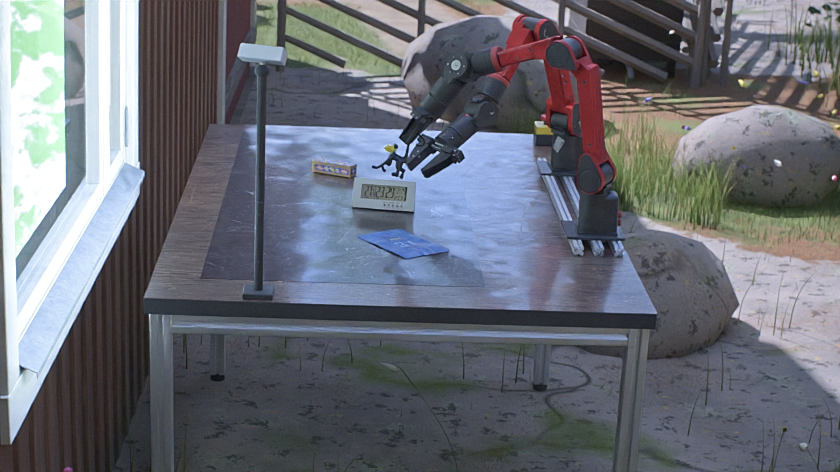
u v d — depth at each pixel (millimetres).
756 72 9829
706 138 6966
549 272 3492
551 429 4601
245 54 3129
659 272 5197
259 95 3149
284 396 4749
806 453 4500
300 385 4834
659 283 5192
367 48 9226
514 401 4786
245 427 4525
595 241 3652
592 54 9454
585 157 3636
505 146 4544
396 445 4455
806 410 4798
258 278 3255
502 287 3384
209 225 3714
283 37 9147
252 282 3347
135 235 4560
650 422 4674
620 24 9217
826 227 6627
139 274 4601
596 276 3479
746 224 6662
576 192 4038
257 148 3180
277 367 4962
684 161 7033
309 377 4897
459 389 4857
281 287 3325
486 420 4644
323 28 9192
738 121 6972
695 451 4491
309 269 3441
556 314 3262
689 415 4733
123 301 4313
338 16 11064
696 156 6953
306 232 3691
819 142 6966
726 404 4822
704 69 9337
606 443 4522
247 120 8040
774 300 5755
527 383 4923
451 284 3387
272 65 9370
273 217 3793
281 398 4734
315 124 8016
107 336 4032
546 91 8013
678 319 5151
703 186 6652
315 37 10248
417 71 8303
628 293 3380
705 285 5303
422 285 3374
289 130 4615
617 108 8664
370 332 3273
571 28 9222
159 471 3360
